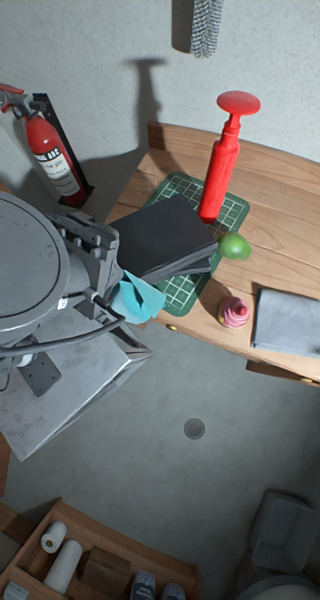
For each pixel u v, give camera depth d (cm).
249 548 89.1
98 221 108.0
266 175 44.9
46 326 39.6
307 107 29.6
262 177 45.5
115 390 107.4
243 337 36.7
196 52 25.0
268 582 68.1
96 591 77.2
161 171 48.1
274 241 40.9
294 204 42.9
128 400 115.6
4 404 36.4
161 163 48.9
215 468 102.2
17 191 78.8
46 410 35.5
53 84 41.9
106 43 30.9
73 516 96.2
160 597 76.8
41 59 36.4
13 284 5.9
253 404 109.0
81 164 68.6
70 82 40.4
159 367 118.9
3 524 92.0
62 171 61.3
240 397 110.7
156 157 49.6
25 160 75.7
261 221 42.4
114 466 106.7
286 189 44.1
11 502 104.4
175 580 80.6
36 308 6.3
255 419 106.9
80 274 15.5
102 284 16.8
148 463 105.9
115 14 26.0
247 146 40.2
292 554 80.9
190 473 102.7
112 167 65.2
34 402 36.1
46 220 7.4
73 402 35.6
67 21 28.3
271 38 23.0
